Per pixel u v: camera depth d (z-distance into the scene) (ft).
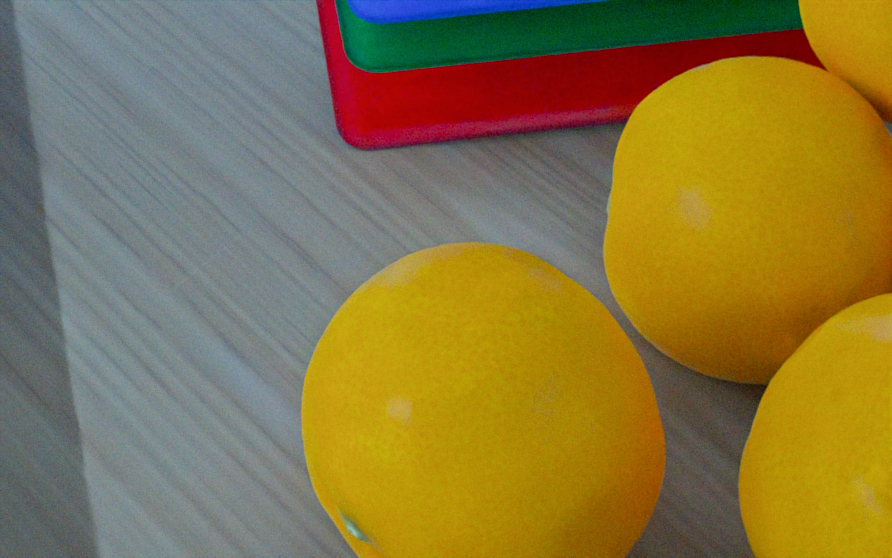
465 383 1.239
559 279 1.293
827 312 1.416
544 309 1.263
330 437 1.280
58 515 1.419
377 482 1.255
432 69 1.749
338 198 1.682
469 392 1.237
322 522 1.414
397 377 1.253
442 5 1.596
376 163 1.717
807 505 1.243
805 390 1.280
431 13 1.593
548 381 1.244
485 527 1.242
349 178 1.702
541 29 1.654
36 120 1.762
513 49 1.648
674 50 1.765
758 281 1.405
